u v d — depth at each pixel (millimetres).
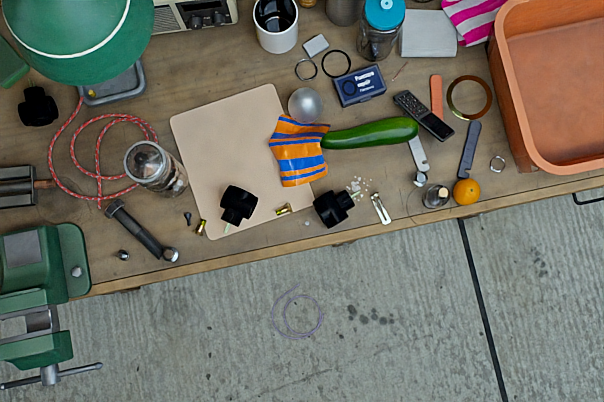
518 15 1087
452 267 2022
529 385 1970
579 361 1980
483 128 1165
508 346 1986
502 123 1166
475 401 1963
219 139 1158
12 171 1130
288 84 1177
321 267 2022
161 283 2016
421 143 1161
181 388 1969
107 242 1136
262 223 1140
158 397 1966
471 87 1176
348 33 1191
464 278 2017
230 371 1977
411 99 1154
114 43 607
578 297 2008
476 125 1156
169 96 1174
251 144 1156
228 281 2016
